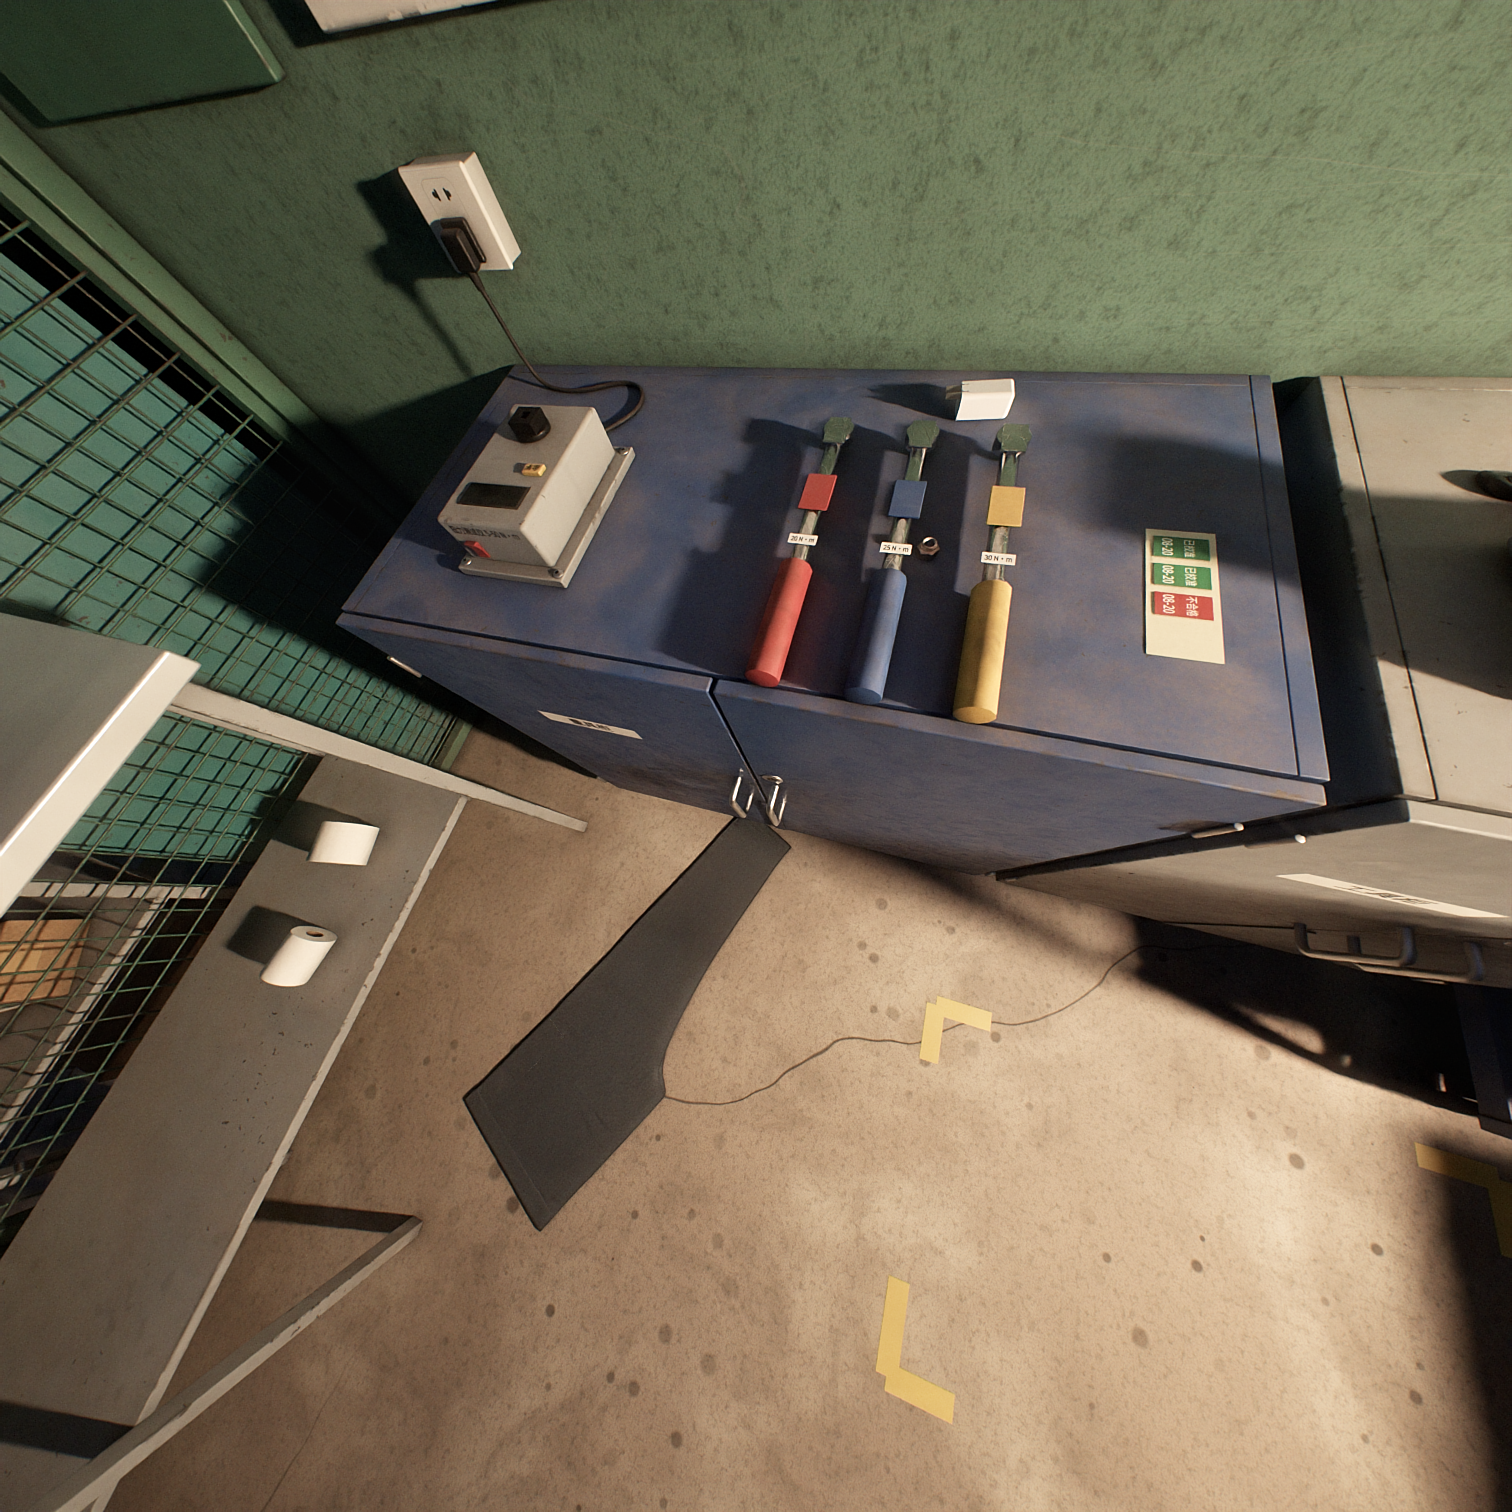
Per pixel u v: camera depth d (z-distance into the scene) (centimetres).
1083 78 34.8
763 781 71.3
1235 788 33.3
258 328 74.5
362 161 50.8
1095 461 46.1
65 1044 80.8
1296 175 36.3
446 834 88.9
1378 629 35.9
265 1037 77.9
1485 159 33.6
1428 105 32.3
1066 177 39.3
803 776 62.0
